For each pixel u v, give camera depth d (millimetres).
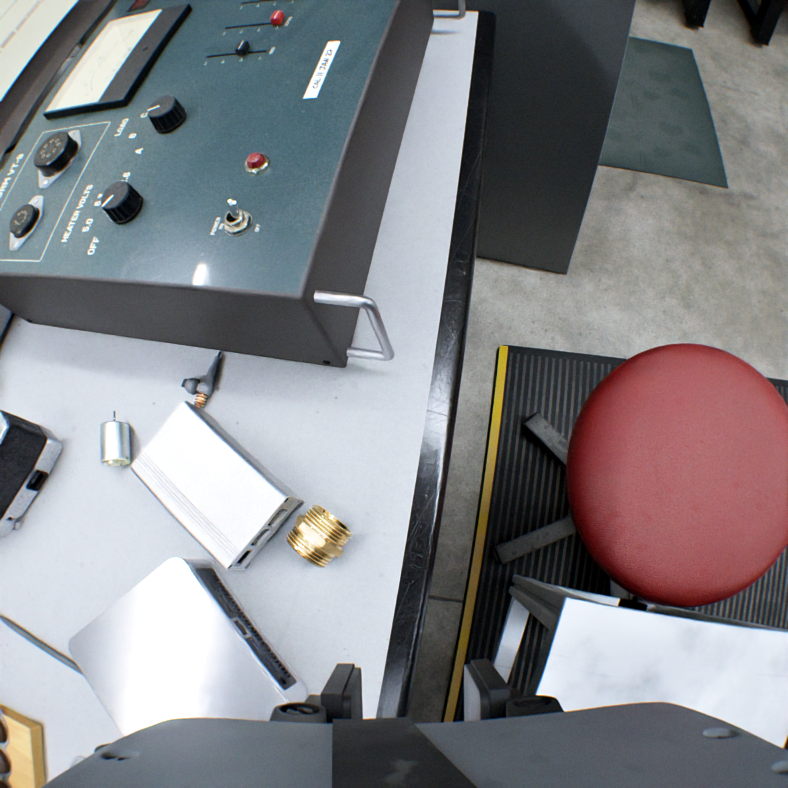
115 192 316
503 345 1238
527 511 1119
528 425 1127
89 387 437
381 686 337
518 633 918
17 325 473
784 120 1356
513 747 62
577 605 481
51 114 381
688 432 601
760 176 1300
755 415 594
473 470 1166
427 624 1076
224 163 332
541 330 1242
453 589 1093
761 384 613
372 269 434
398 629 349
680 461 592
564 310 1250
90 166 355
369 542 370
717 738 53
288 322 329
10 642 373
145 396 427
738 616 971
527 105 797
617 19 578
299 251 301
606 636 466
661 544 569
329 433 397
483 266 1310
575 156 878
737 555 549
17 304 403
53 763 333
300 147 327
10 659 367
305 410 405
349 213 348
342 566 367
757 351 1153
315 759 60
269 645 345
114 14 437
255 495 349
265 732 74
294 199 314
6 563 397
